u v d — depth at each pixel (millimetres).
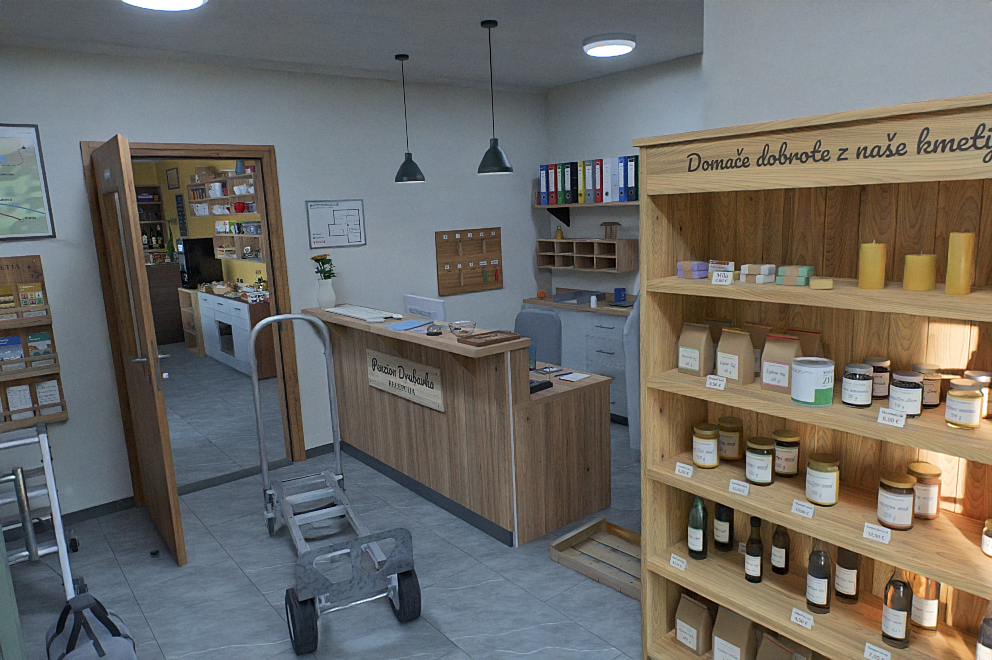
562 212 5681
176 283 9280
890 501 1787
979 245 1740
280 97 4323
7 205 3501
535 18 3521
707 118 2312
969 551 1678
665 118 4831
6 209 3500
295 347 4585
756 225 2214
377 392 4275
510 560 3268
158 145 3892
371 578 2625
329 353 3576
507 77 5119
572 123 5541
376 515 3810
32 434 3086
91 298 3796
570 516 3614
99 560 3436
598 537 3442
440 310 3970
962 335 1800
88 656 2304
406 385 3935
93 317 3813
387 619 2839
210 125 4080
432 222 5155
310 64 4375
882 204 1906
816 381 1818
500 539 3447
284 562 3339
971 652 1814
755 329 2169
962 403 1609
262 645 2702
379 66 4534
